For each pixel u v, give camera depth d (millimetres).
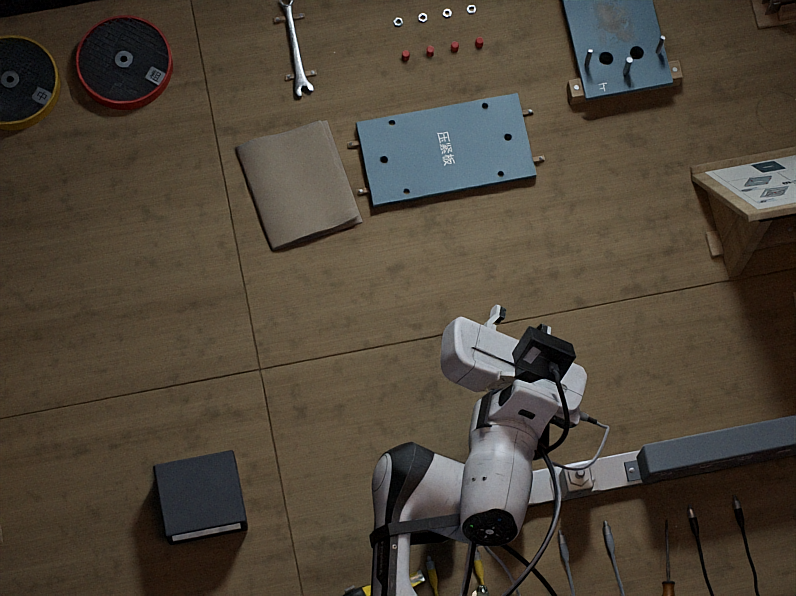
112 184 3332
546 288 3300
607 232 3328
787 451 3174
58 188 3328
